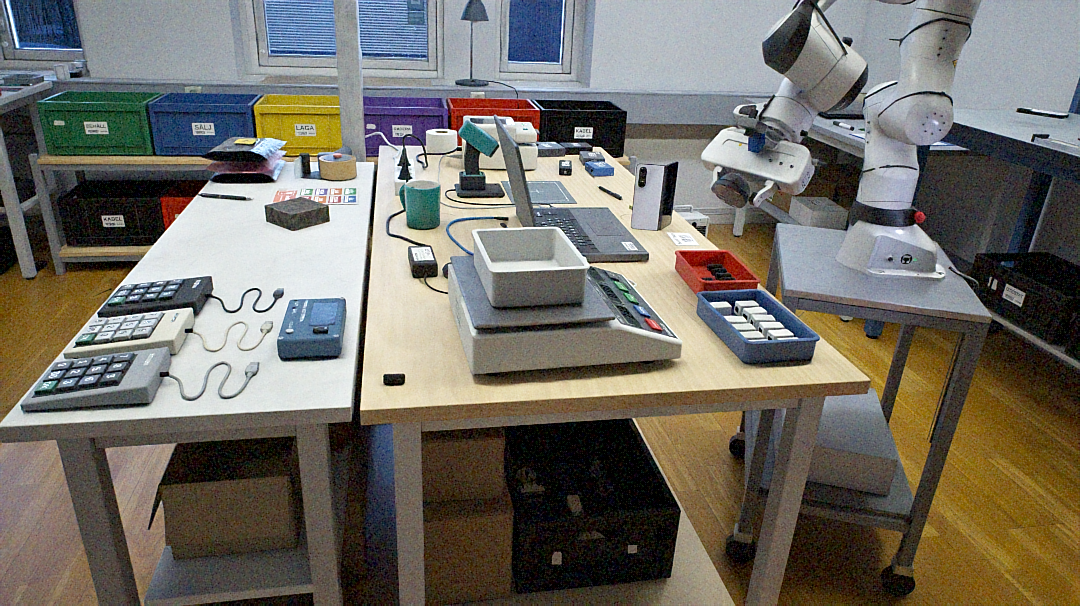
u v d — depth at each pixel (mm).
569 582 1375
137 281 1311
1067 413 2479
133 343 1054
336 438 1433
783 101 1283
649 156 4023
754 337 1161
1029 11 2921
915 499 1607
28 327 2699
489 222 1714
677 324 1251
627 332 1066
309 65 3738
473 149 1873
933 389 2587
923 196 3544
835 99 1221
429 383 1034
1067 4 2755
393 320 1214
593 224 1672
